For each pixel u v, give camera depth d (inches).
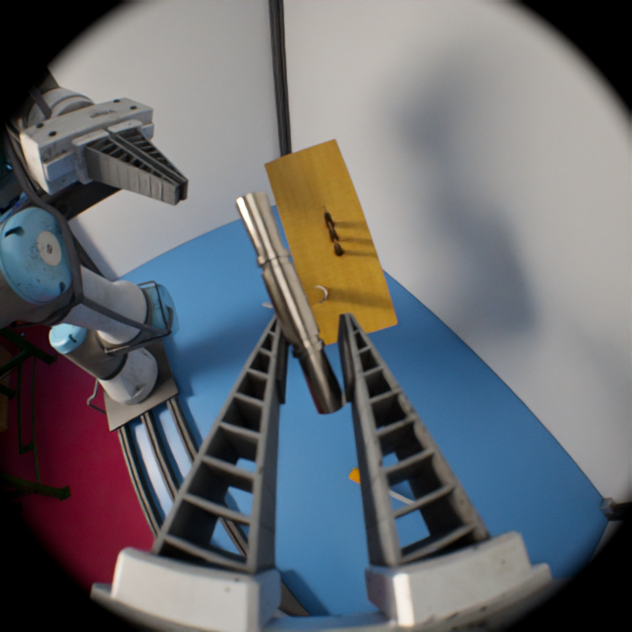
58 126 3.54
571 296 10.54
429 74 10.73
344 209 6.88
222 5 11.98
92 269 21.88
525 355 15.12
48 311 5.35
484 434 15.47
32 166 3.62
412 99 12.84
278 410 3.02
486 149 11.09
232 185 28.17
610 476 9.39
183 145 21.14
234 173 27.19
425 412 16.90
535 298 12.87
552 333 12.53
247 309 22.75
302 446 15.68
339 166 6.74
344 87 16.43
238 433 2.13
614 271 7.66
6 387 38.49
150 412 16.24
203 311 22.63
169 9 9.94
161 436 15.48
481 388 17.74
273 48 17.81
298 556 11.15
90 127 4.11
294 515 12.84
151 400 16.16
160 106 16.77
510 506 11.86
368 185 21.21
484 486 13.13
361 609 8.75
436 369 18.98
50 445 35.58
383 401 2.55
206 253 27.85
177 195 5.14
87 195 6.62
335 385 3.34
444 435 15.75
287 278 3.18
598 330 9.46
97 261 22.70
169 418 16.39
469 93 9.73
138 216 23.13
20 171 3.93
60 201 5.60
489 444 14.95
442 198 15.70
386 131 16.21
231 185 28.09
